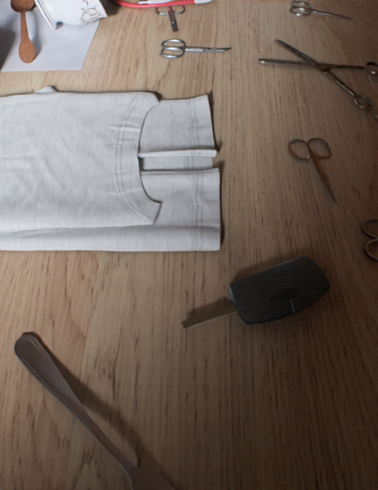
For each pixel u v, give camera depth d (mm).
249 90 512
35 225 378
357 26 616
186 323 337
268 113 489
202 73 529
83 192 406
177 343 337
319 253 385
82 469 283
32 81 519
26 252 380
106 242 377
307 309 355
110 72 528
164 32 583
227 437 298
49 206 388
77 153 433
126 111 473
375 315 352
